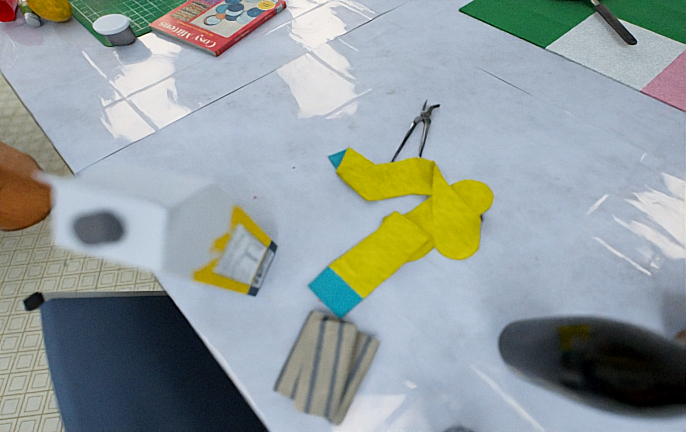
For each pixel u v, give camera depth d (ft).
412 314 1.272
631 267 1.348
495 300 1.292
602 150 1.655
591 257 1.373
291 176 1.616
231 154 1.694
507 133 1.726
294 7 2.371
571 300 1.286
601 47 2.045
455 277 1.342
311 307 1.294
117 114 1.859
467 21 2.239
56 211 0.665
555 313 1.263
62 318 1.249
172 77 2.010
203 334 1.251
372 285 1.318
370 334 1.239
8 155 4.113
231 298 1.318
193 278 0.786
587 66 1.961
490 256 1.385
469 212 1.418
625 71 1.931
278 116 1.824
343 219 1.489
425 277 1.345
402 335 1.234
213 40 2.114
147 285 3.738
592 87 1.887
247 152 1.698
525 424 1.087
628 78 1.900
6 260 3.931
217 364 1.821
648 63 1.961
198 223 0.738
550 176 1.583
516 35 2.133
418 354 1.200
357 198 1.543
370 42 2.144
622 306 1.270
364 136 1.736
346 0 2.396
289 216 1.502
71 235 0.615
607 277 1.329
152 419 1.229
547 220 1.464
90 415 1.094
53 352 1.170
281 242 1.438
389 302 1.297
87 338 1.265
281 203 1.538
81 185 0.594
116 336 1.368
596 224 1.449
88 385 1.156
